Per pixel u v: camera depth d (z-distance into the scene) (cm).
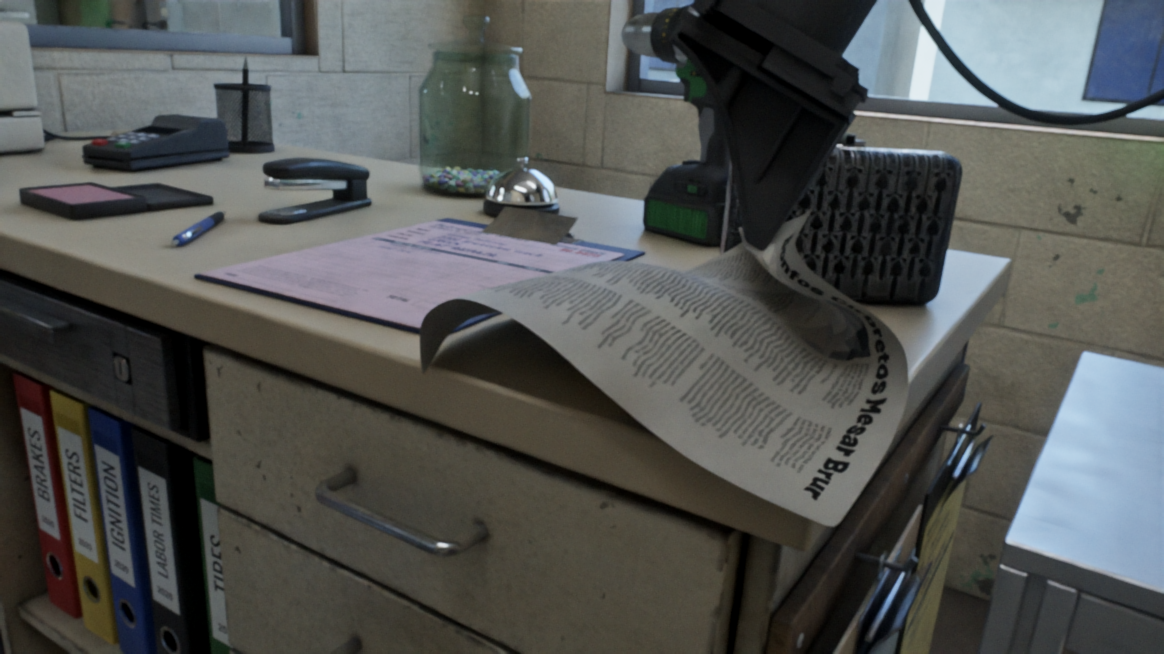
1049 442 60.4
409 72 206.3
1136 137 157.8
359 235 81.7
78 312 72.3
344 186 92.5
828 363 45.9
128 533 89.2
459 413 49.8
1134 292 160.3
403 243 77.4
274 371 59.4
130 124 152.6
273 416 60.4
